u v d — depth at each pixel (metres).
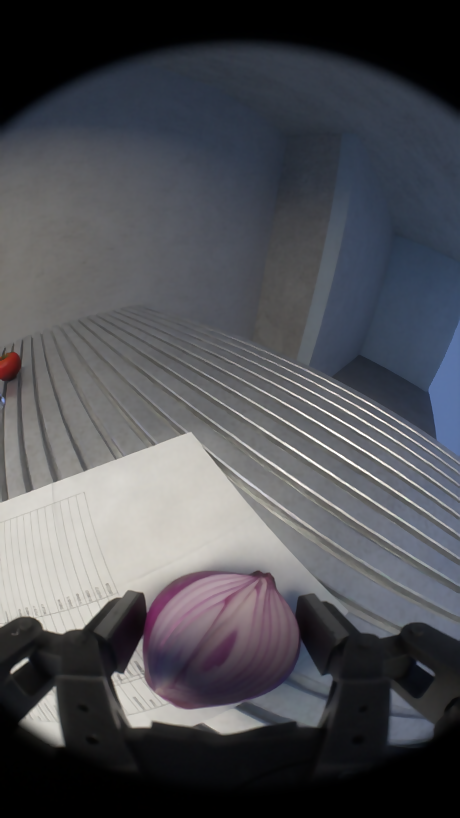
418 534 0.145
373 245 1.545
